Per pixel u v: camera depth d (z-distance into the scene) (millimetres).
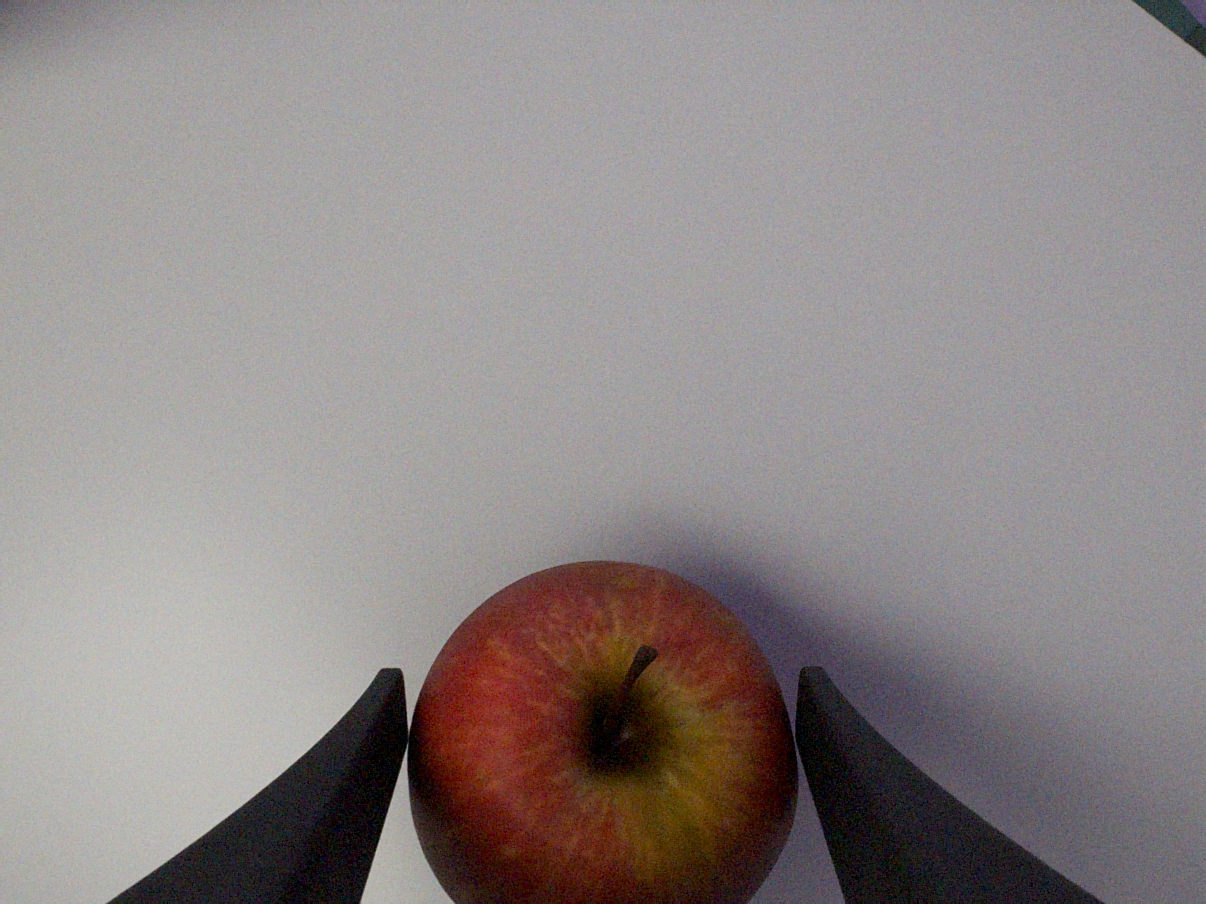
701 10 206
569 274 193
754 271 194
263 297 192
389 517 183
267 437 186
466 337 190
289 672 176
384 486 184
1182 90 203
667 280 193
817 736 125
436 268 193
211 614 178
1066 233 196
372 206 196
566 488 184
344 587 180
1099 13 207
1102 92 203
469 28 205
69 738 174
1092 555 182
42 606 179
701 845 114
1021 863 90
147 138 199
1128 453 186
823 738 121
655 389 188
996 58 204
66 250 194
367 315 191
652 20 206
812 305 192
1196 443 187
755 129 200
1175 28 1125
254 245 194
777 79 203
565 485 184
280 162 198
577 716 120
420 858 170
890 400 188
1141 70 204
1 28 204
